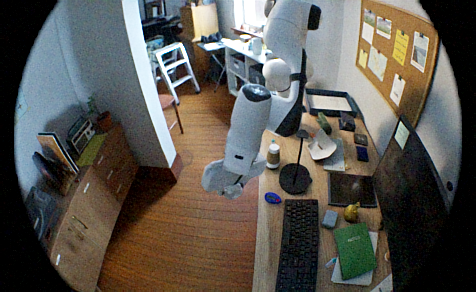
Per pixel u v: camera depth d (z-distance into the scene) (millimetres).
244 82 2607
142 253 1301
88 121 1235
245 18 2696
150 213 1592
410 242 340
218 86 3178
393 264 386
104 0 826
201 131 2376
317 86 1902
